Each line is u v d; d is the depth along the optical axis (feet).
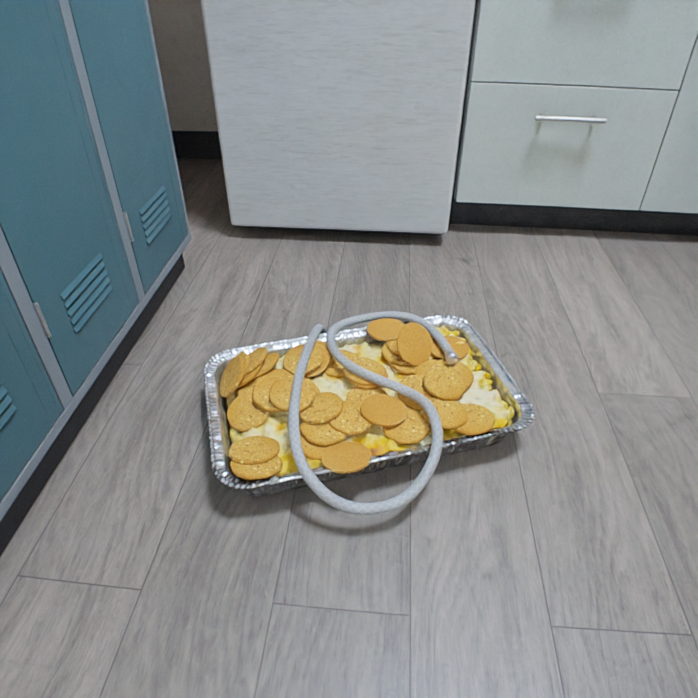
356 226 4.748
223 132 4.334
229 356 3.254
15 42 2.189
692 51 3.903
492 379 3.163
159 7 5.706
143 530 2.549
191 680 2.028
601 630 2.175
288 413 2.937
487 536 2.528
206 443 2.987
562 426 3.090
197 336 3.768
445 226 4.675
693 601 2.264
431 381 2.987
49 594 2.290
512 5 3.835
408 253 4.729
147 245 3.573
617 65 4.007
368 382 3.013
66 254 2.666
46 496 2.696
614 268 4.537
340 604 2.271
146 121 3.439
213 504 2.669
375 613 2.240
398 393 2.969
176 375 3.440
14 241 2.279
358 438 2.797
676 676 2.027
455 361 3.091
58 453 2.851
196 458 2.902
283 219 4.769
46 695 1.974
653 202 4.635
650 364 3.530
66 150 2.607
